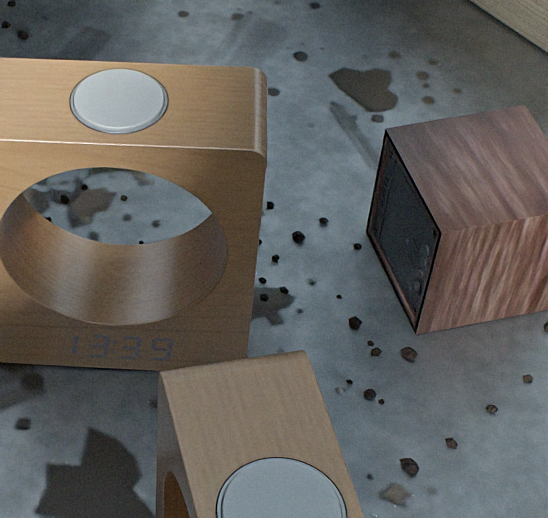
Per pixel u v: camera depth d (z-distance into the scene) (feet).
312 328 1.794
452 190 1.674
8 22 2.236
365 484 1.628
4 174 1.486
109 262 1.748
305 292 1.837
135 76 1.504
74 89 1.497
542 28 2.145
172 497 1.355
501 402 1.706
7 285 1.635
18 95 1.493
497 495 1.613
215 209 1.501
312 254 1.884
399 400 1.711
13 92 1.497
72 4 2.284
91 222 1.935
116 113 1.463
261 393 1.210
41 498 1.622
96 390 1.732
